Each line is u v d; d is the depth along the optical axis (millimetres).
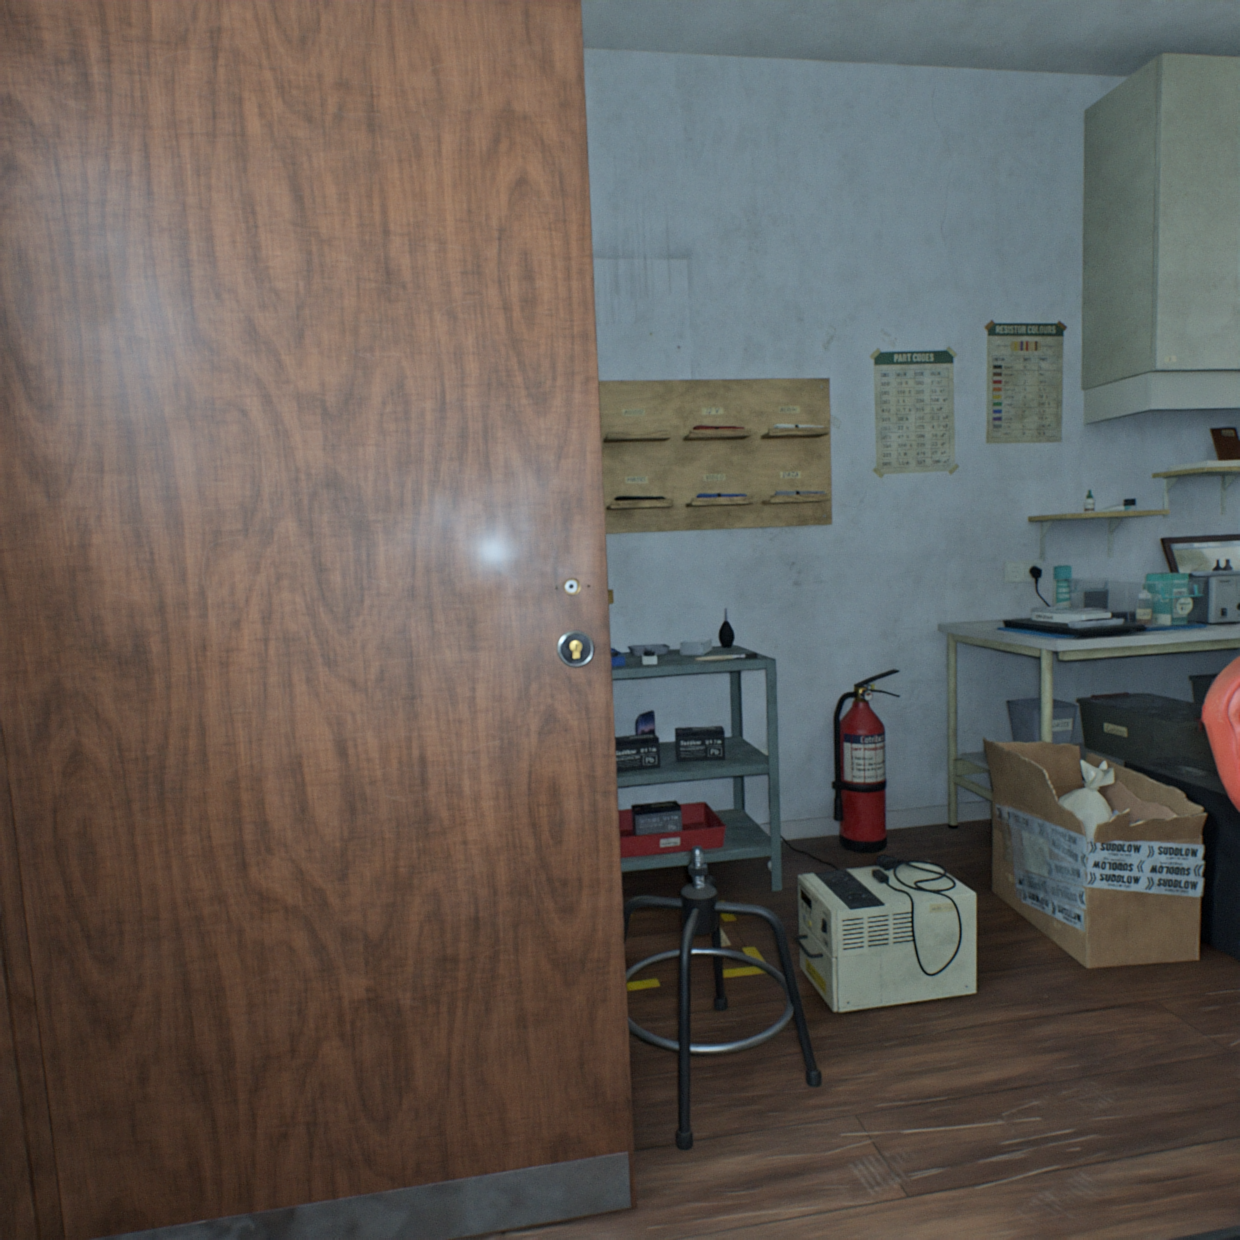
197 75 1034
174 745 1103
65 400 1044
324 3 1050
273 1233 1185
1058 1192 1280
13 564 1051
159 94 1029
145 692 1091
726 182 2613
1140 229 2581
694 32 2453
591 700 1190
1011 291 2804
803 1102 1512
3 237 1016
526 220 1115
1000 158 2754
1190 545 2987
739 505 2703
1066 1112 1455
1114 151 2666
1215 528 3018
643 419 2625
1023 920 2179
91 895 1103
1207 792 1968
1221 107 2510
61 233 1026
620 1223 1259
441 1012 1197
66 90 1012
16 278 1022
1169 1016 1725
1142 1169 1318
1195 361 2575
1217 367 2589
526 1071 1226
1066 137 2785
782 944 1546
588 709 1191
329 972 1165
